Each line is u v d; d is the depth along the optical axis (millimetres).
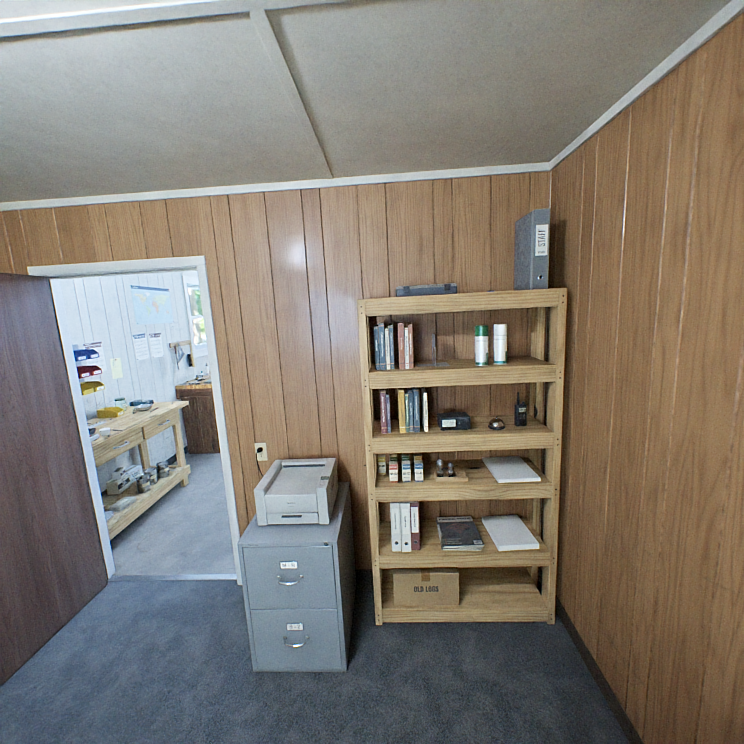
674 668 1196
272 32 907
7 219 2080
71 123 1279
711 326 1004
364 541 2322
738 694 972
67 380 2276
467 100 1269
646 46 1041
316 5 840
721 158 952
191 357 4890
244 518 2335
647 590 1309
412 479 1970
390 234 1995
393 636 1969
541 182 1914
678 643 1174
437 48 1003
